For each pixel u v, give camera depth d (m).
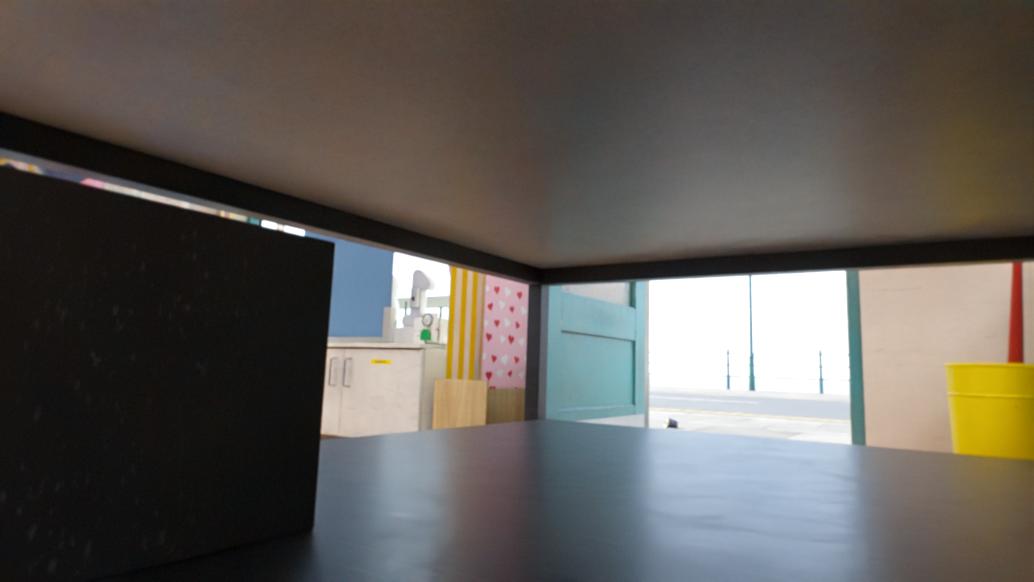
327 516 0.596
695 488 0.808
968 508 0.739
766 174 0.939
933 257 1.348
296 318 0.543
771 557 0.510
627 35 0.565
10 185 0.377
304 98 0.723
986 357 2.132
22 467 0.376
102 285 0.417
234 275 0.497
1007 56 0.579
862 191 1.007
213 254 0.483
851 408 2.400
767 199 1.071
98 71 0.672
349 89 0.696
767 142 0.811
